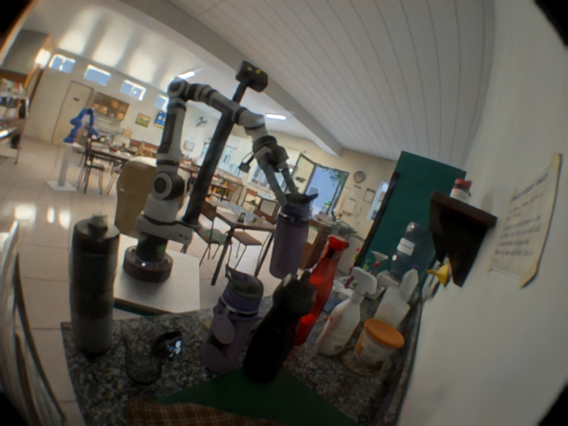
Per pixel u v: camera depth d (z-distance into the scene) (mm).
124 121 6055
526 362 80
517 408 52
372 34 1507
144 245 599
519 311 136
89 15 1841
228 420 253
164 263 661
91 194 2937
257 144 529
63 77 3886
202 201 692
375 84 2297
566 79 64
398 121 2921
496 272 255
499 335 154
